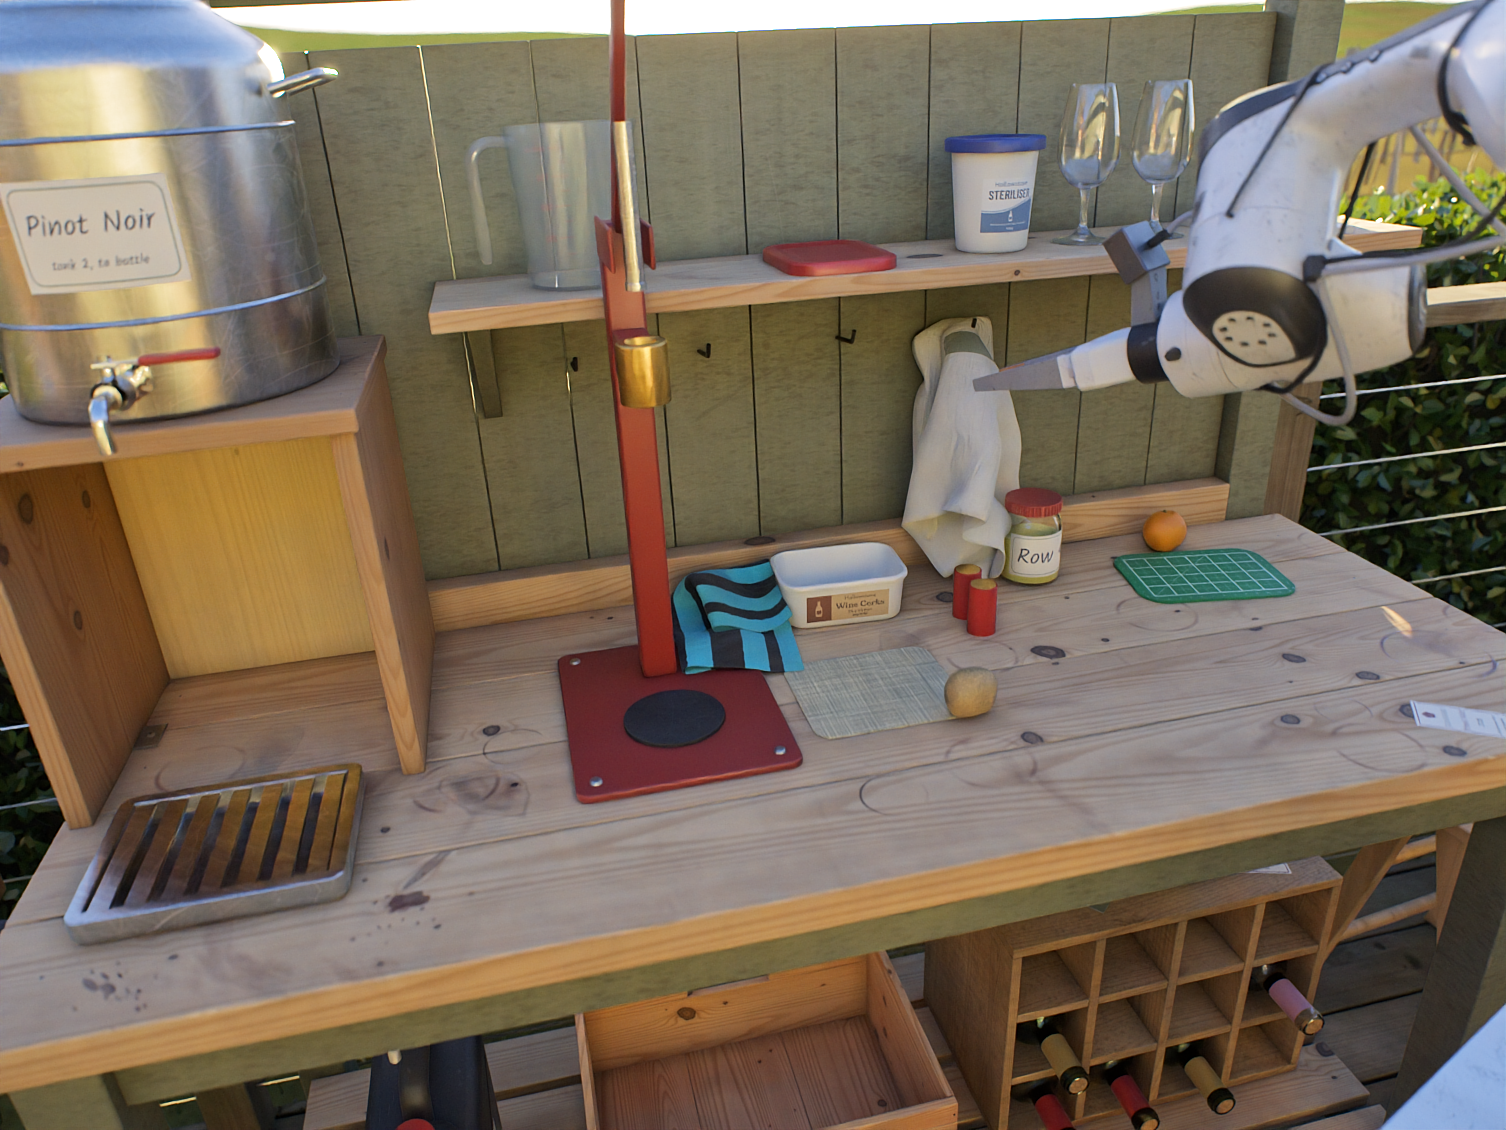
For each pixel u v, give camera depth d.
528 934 0.772
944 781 0.915
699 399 1.212
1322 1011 1.728
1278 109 0.722
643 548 1.024
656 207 1.117
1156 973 1.257
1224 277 0.714
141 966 0.759
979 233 1.080
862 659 1.109
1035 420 1.318
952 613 1.193
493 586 1.211
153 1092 0.789
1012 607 1.203
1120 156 1.206
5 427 0.814
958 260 1.058
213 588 1.114
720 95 1.086
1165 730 0.968
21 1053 0.698
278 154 0.825
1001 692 1.041
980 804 0.884
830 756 0.957
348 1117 1.380
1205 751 0.935
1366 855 1.600
